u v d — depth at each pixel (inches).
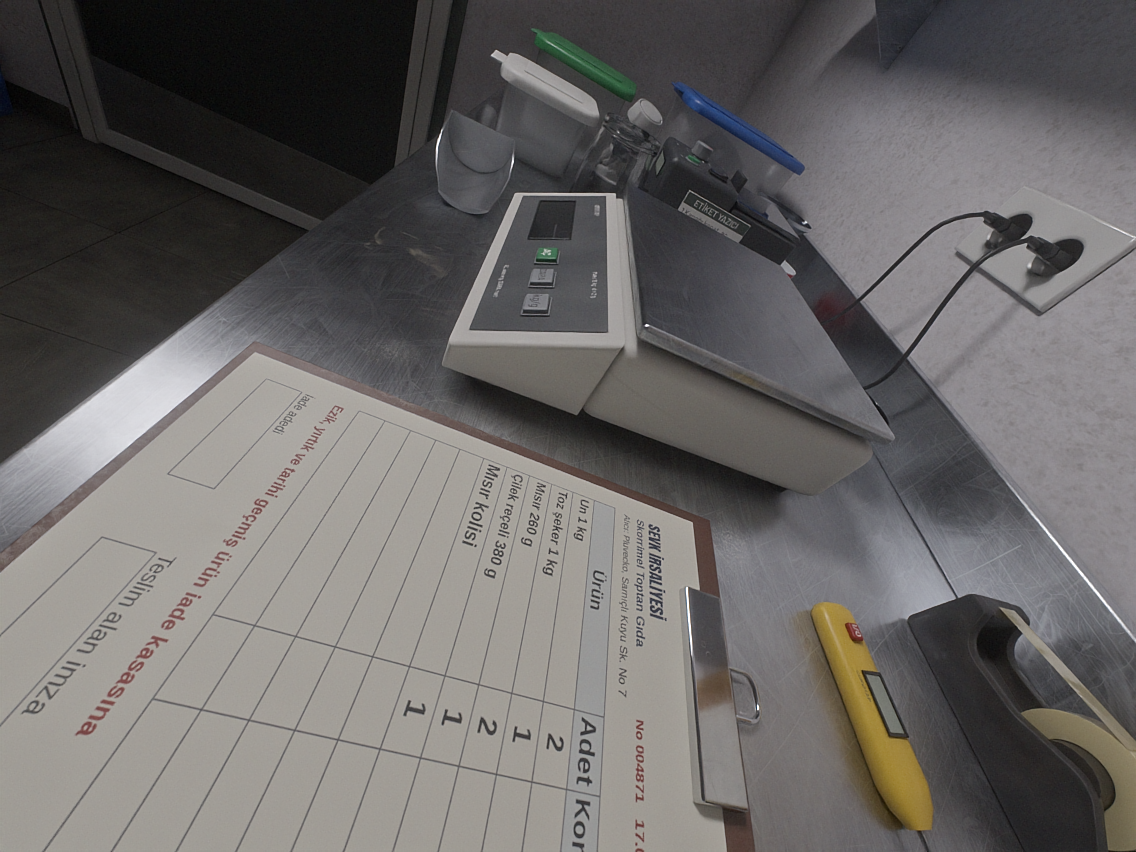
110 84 56.98
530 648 8.01
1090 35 18.75
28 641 5.45
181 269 53.98
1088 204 16.70
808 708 9.91
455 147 21.02
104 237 52.15
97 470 7.04
